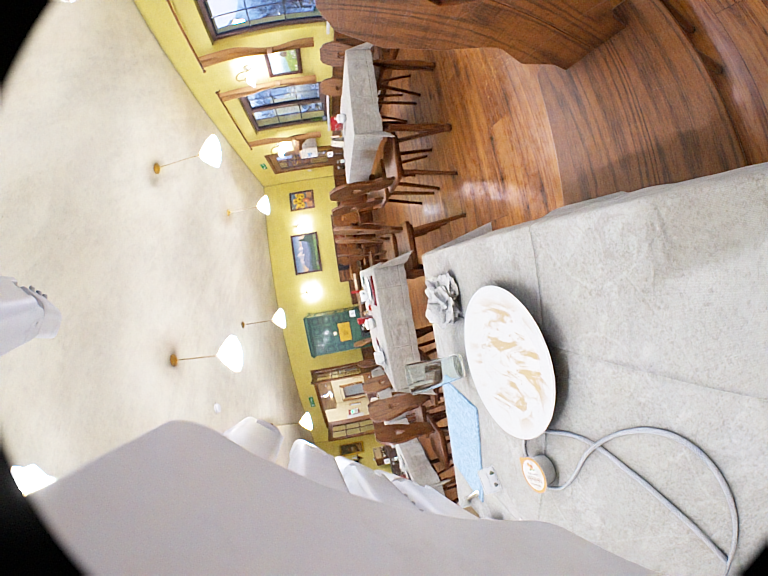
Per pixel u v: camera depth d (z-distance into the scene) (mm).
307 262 6470
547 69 468
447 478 1829
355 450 5880
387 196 2406
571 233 215
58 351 529
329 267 6622
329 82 2355
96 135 855
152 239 1703
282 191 6350
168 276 1928
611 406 179
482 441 457
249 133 3714
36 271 435
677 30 167
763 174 51
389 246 2573
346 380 14250
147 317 1509
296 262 6398
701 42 272
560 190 1058
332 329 5955
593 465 192
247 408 3079
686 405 108
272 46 2048
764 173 51
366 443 6189
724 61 235
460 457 585
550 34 329
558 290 242
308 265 6475
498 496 403
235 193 4109
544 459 263
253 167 4994
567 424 235
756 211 61
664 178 299
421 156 2481
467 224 1976
